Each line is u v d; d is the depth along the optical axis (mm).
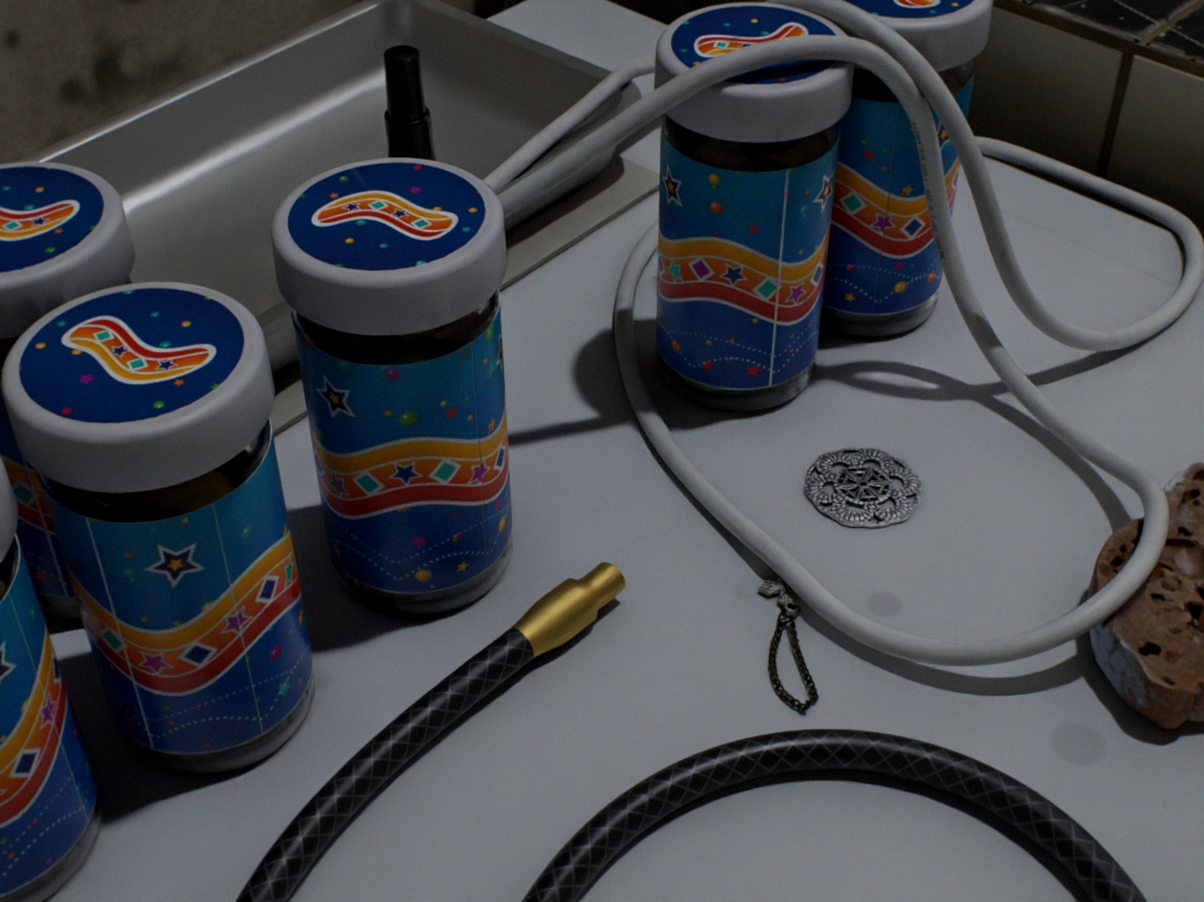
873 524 456
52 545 411
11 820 344
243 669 372
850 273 507
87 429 319
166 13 681
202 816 384
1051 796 387
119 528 336
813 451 482
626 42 684
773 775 392
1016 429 489
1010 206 585
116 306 350
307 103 622
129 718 382
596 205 580
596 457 481
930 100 446
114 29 665
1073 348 519
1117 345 510
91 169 562
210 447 328
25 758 339
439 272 361
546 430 490
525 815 384
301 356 390
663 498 467
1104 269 553
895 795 387
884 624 429
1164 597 416
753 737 389
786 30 446
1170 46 590
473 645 425
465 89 632
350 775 380
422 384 380
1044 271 552
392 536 410
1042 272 552
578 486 471
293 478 475
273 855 364
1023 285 475
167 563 344
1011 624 429
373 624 430
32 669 334
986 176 453
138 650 361
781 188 442
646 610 434
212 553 347
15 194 385
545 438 488
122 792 389
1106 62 608
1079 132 631
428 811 385
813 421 493
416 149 433
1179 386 504
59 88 658
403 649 424
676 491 469
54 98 659
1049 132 640
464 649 423
